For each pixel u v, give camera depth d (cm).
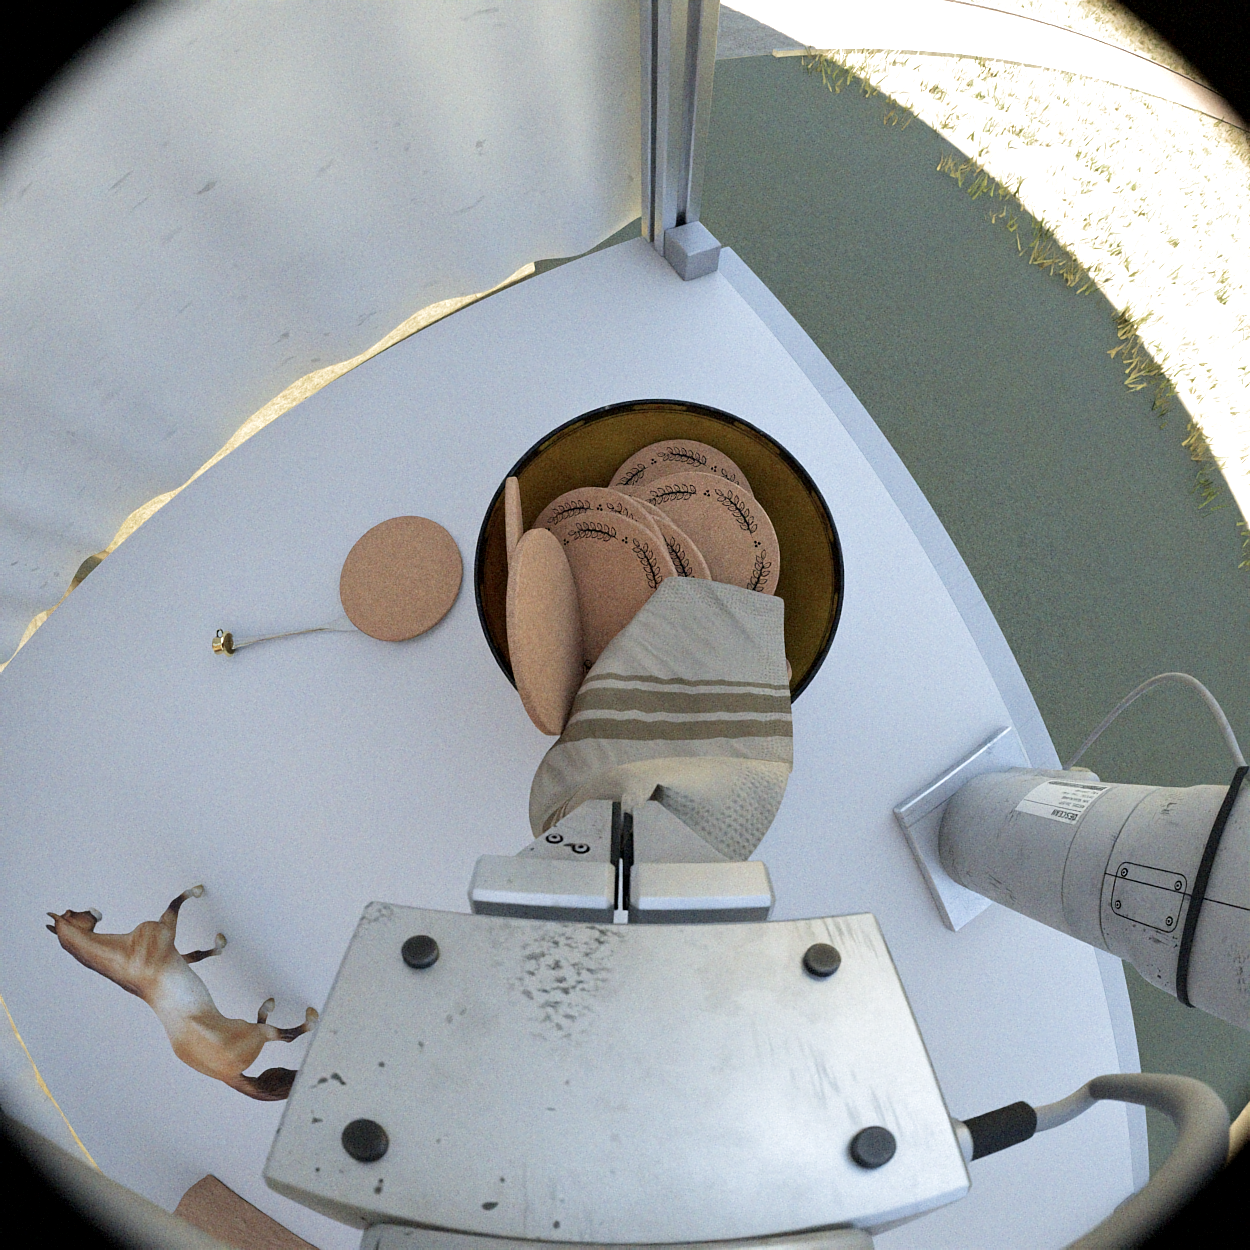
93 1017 33.8
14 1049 30.2
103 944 23.6
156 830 37.5
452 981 7.1
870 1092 5.4
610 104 30.9
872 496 40.6
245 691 39.4
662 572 28.6
